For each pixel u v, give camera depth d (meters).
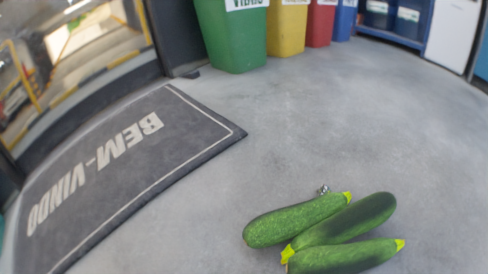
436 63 0.984
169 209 0.338
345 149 0.419
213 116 0.523
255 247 0.252
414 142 0.426
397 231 0.282
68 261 0.234
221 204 0.342
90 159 0.449
